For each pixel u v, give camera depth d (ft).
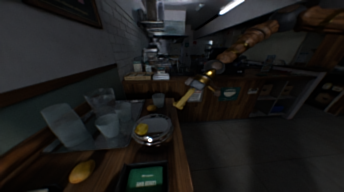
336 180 2.826
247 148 3.738
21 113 1.038
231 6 7.602
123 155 1.076
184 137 4.195
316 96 6.617
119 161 1.018
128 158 1.047
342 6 6.383
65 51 1.533
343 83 5.954
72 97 1.613
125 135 1.325
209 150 3.655
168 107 1.986
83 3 1.870
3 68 0.936
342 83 5.918
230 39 14.188
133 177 0.815
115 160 1.027
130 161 1.018
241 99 4.477
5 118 0.934
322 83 6.256
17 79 1.021
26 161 1.013
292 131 4.541
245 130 4.583
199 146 3.805
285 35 7.790
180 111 4.445
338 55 3.871
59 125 1.343
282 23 1.037
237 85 4.092
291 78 4.080
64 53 1.516
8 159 0.903
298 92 4.758
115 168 0.957
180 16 9.375
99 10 2.412
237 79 3.837
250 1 6.246
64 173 0.916
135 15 5.639
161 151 1.121
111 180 0.869
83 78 1.823
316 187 2.679
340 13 0.770
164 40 19.313
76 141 1.234
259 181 2.795
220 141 4.020
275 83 4.734
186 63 20.910
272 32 1.099
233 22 7.826
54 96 1.353
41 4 1.189
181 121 4.751
